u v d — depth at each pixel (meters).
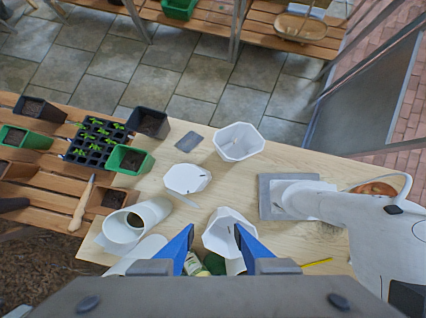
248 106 1.427
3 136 0.480
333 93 1.280
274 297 0.053
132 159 0.403
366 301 0.051
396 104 0.701
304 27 1.195
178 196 0.447
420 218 0.158
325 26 1.146
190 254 0.391
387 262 0.166
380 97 0.812
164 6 1.150
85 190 0.530
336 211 0.226
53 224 0.534
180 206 0.446
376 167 0.463
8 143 0.481
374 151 0.664
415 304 0.141
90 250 0.431
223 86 1.447
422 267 0.153
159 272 0.071
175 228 0.440
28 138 0.481
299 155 0.466
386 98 0.774
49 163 0.556
